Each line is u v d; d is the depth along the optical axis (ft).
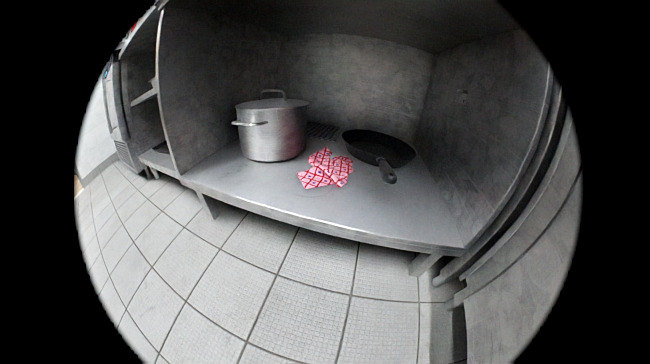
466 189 0.984
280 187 1.207
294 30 1.649
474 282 0.708
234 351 0.650
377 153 1.909
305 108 1.398
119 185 1.609
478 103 0.828
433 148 1.701
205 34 0.762
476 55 0.694
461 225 0.958
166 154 1.626
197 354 0.500
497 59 0.467
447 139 1.373
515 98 0.424
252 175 1.295
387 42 1.673
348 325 0.977
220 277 1.129
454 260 1.071
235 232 1.564
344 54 1.942
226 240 1.463
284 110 1.212
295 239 1.622
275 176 1.317
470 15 0.358
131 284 0.617
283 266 1.357
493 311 0.393
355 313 1.064
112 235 0.841
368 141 2.211
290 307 1.059
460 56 0.947
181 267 1.063
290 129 1.352
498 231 0.684
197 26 0.622
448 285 1.227
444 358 0.608
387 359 0.718
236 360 0.593
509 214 0.600
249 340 0.763
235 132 1.834
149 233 1.191
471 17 0.372
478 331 0.406
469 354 0.343
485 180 0.771
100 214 0.894
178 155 1.081
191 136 1.179
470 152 0.973
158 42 0.392
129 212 1.273
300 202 1.101
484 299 0.507
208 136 1.408
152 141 1.786
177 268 1.037
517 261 0.387
